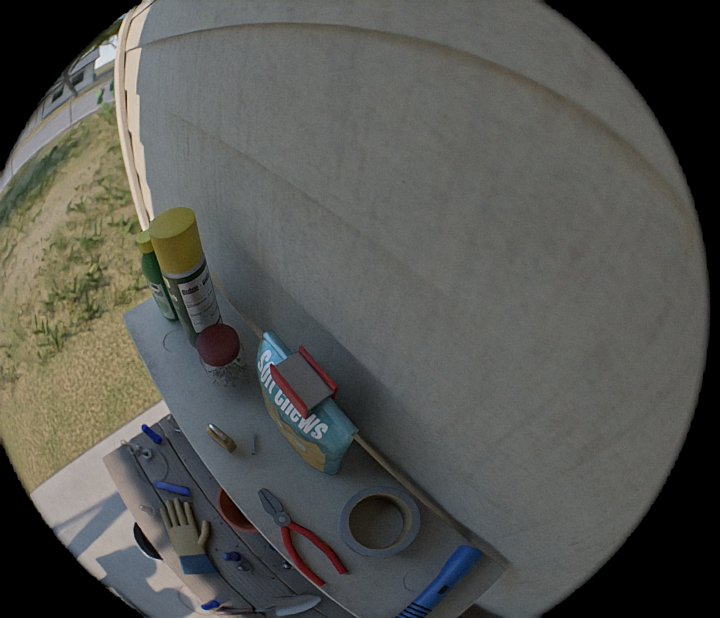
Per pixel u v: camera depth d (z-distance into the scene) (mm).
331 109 217
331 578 349
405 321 282
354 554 376
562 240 145
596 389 158
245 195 385
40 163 4260
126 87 627
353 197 245
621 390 142
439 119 165
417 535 396
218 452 453
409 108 174
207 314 496
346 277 314
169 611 915
